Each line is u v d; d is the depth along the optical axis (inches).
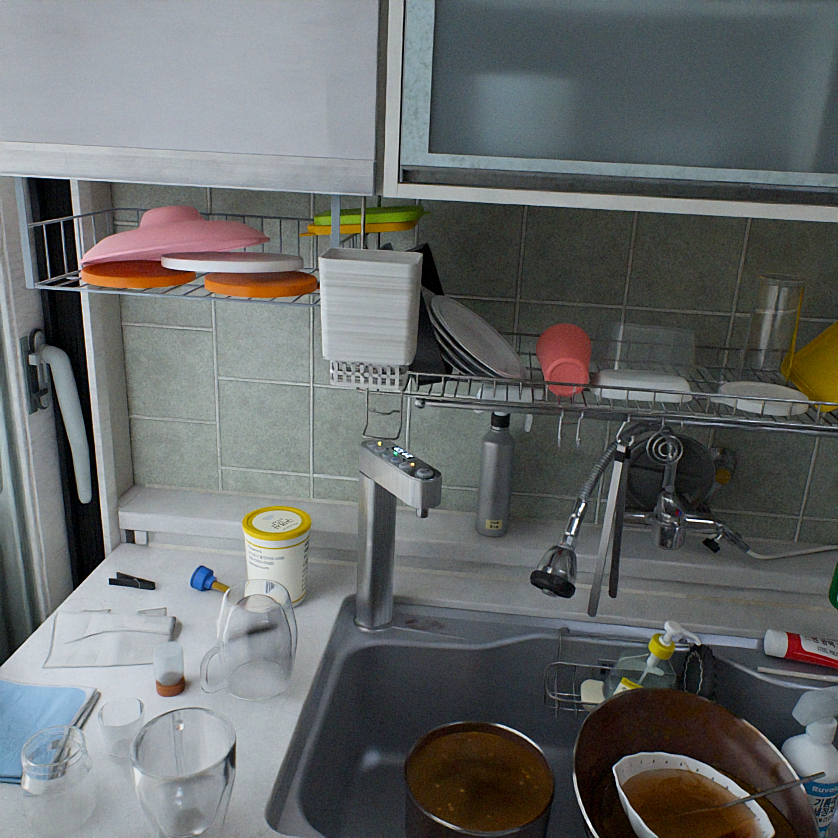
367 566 46.02
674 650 44.14
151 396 54.37
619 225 47.60
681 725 43.97
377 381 36.44
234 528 52.13
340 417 53.41
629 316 49.27
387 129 34.48
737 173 33.55
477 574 51.84
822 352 45.10
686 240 47.47
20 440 47.54
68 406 48.37
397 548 51.34
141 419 55.03
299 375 52.77
